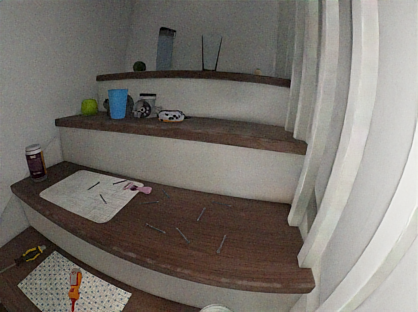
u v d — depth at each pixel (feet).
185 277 0.834
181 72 2.084
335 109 1.106
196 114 2.284
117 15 2.393
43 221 1.182
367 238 0.591
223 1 2.435
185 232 1.121
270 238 1.114
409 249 0.338
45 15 1.143
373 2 0.404
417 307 0.197
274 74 2.450
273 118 2.134
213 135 1.416
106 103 1.976
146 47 2.898
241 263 0.904
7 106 1.061
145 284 1.069
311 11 1.078
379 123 0.629
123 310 0.907
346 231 0.776
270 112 2.119
